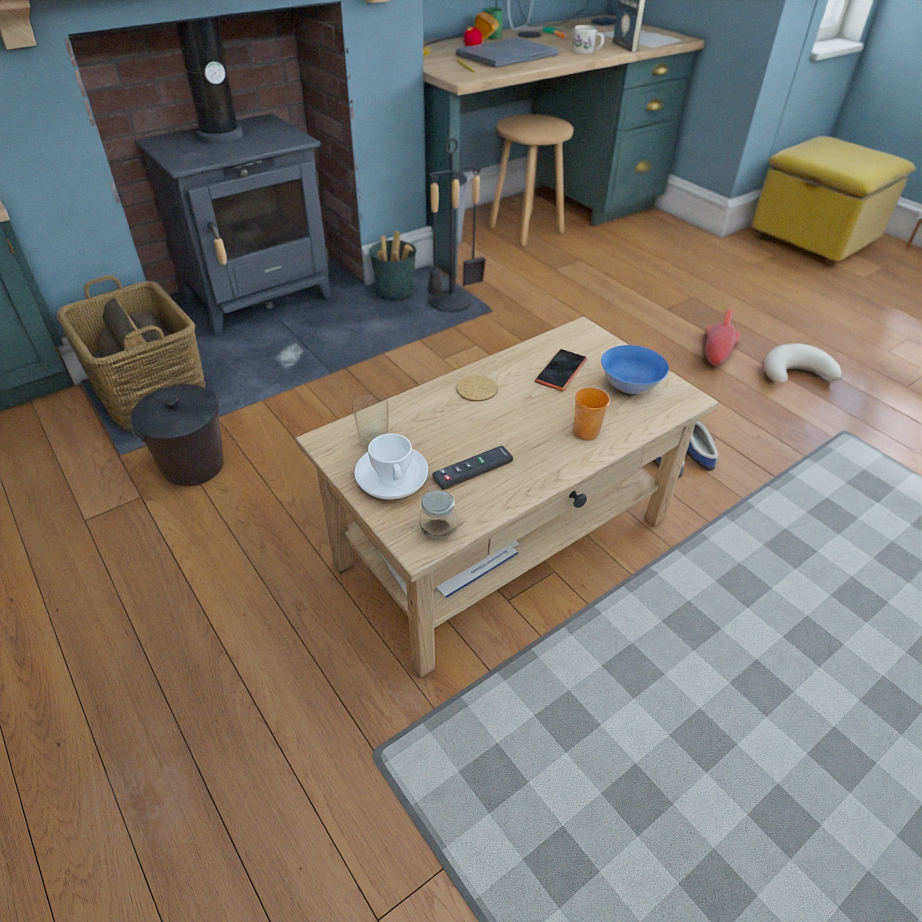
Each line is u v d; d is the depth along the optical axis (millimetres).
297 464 2016
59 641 1573
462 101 2944
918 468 2060
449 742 1418
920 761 1404
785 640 1610
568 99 3024
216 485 1947
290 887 1224
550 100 3111
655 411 1561
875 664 1568
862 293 2823
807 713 1478
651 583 1723
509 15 2864
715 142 3018
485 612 1659
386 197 2603
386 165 2526
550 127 2848
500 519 1314
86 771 1362
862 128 3166
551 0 2979
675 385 1634
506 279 2836
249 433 2110
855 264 3009
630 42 2665
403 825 1305
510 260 2956
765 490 1970
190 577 1714
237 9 1948
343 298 2675
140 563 1742
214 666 1539
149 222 2484
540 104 3170
